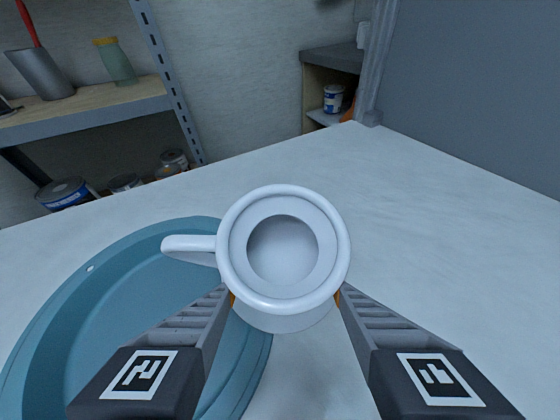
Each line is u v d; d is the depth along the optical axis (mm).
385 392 72
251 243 233
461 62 384
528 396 184
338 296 130
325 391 197
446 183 393
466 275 265
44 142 777
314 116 1127
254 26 845
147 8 452
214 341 102
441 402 64
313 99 1153
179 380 73
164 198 429
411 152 478
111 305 272
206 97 927
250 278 141
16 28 597
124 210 412
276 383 204
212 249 144
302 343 226
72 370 224
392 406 67
